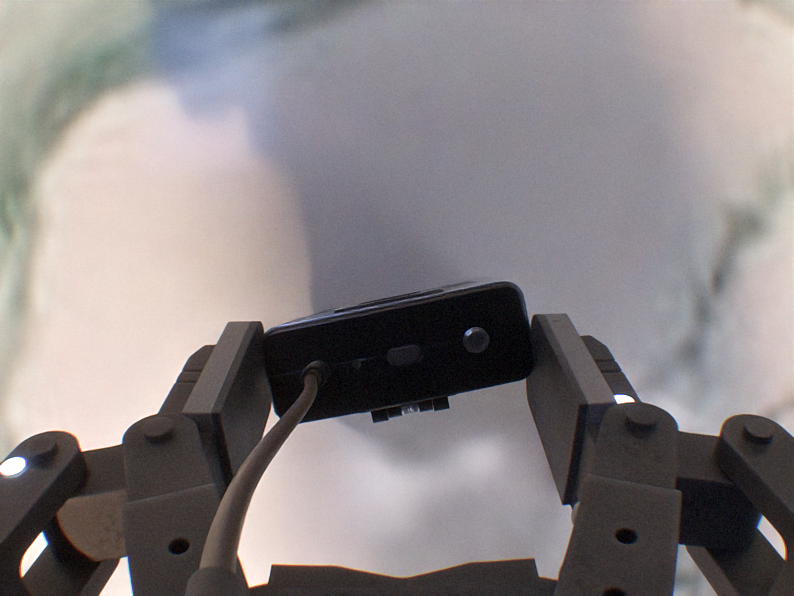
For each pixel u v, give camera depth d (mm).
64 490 79
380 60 203
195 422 91
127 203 207
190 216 206
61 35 206
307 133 204
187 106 205
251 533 209
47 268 208
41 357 209
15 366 210
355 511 207
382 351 125
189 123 205
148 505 67
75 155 207
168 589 55
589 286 203
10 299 209
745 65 198
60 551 84
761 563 81
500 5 201
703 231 201
